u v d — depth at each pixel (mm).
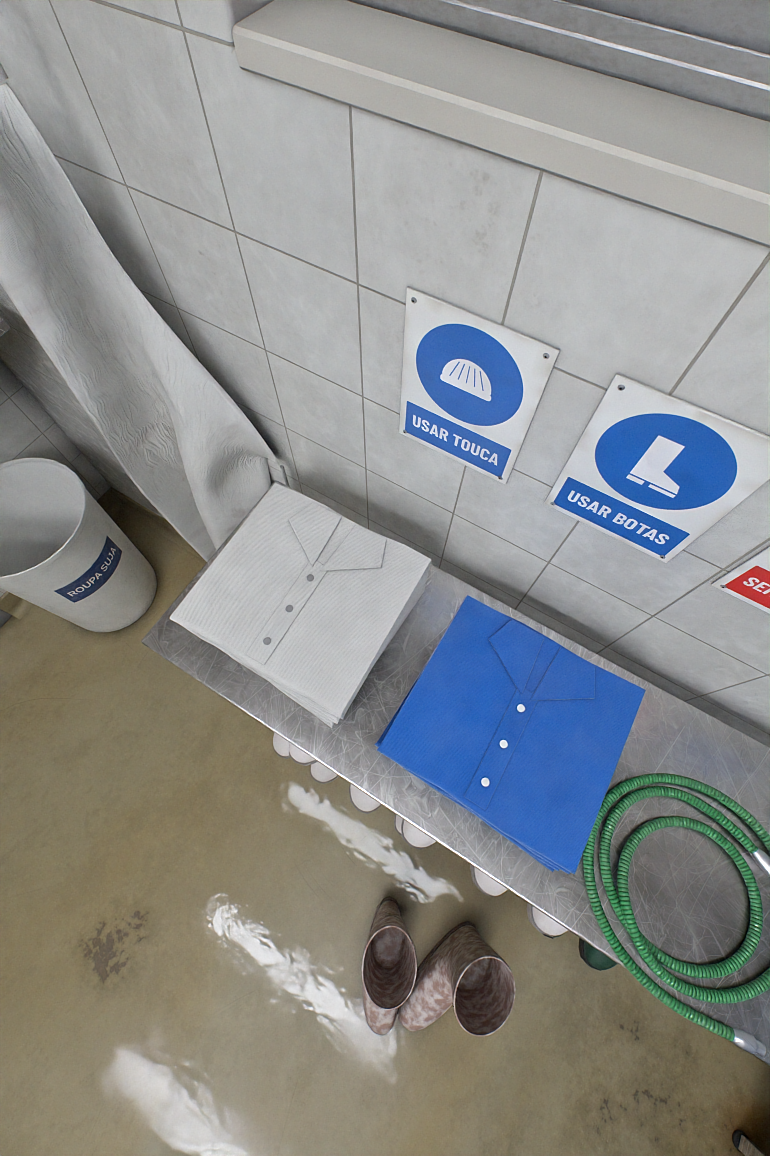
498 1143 1210
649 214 316
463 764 605
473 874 967
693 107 317
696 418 405
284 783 1537
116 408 758
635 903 597
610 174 307
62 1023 1295
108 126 494
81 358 648
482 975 1216
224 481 914
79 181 583
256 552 687
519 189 344
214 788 1529
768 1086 1258
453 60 339
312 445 789
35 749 1570
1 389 1359
